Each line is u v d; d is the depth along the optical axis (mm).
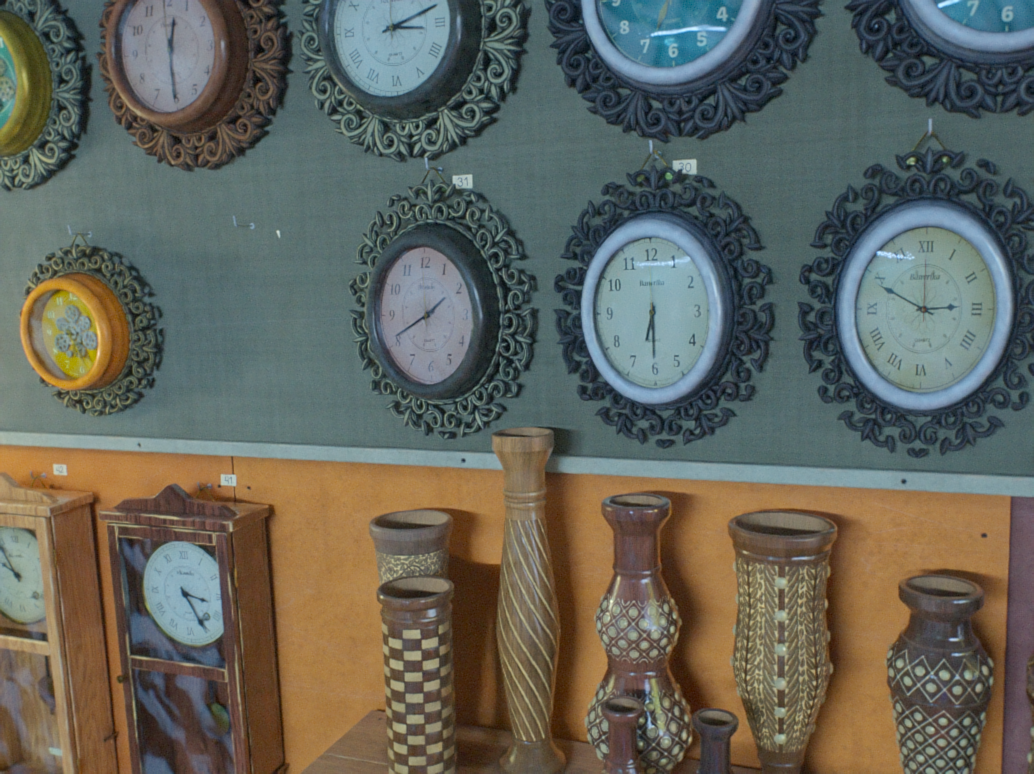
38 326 1645
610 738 1154
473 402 1401
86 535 1718
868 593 1276
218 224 1550
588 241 1336
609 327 1281
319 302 1502
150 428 1654
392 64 1342
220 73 1422
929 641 1103
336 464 1547
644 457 1346
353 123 1411
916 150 1173
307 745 1639
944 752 1103
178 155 1545
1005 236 1122
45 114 1602
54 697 1791
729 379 1290
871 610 1277
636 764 1150
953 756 1102
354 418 1506
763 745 1205
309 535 1583
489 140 1370
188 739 1713
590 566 1413
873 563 1269
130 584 1621
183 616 1606
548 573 1313
